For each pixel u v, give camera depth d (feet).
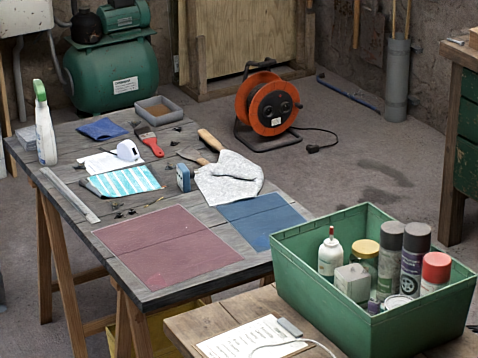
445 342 7.740
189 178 9.974
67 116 17.790
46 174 10.372
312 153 16.331
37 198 11.067
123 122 11.510
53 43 16.799
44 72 17.630
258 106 16.190
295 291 8.018
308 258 8.394
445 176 13.418
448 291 7.436
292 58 19.455
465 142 12.806
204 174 10.321
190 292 8.637
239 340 7.795
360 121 17.337
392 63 16.781
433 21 16.309
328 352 7.666
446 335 7.696
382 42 17.225
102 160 10.696
